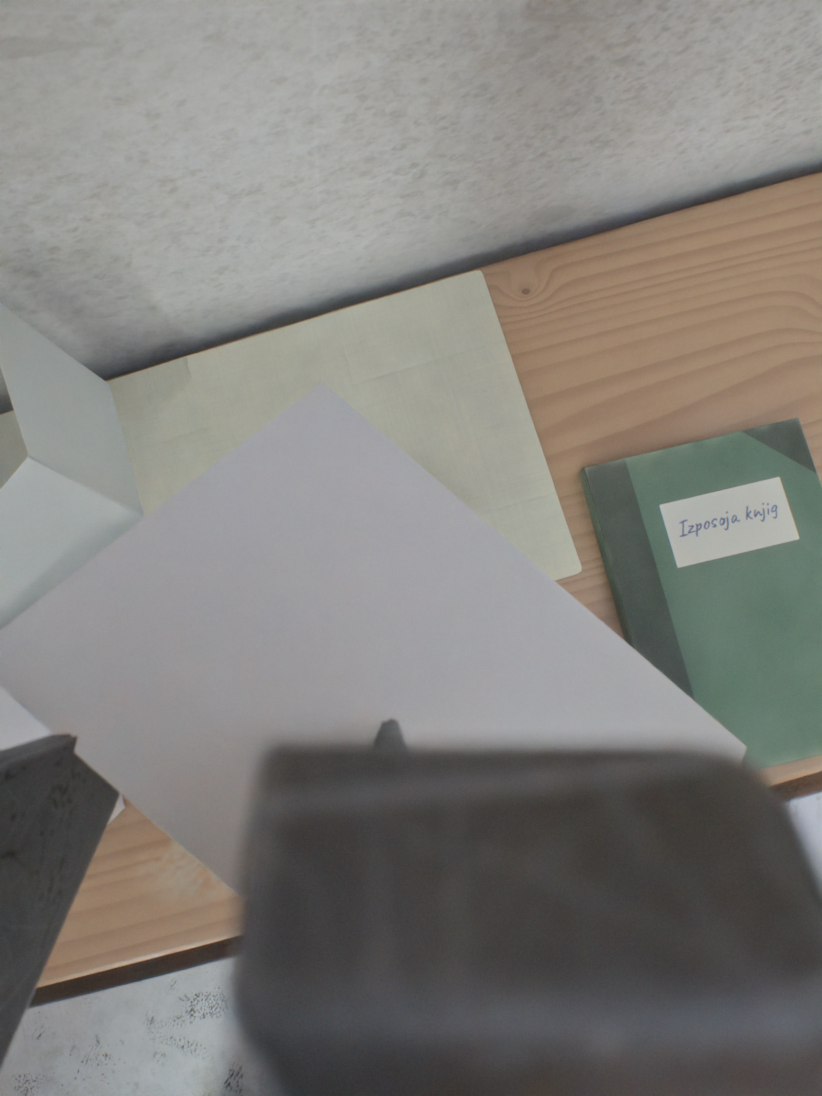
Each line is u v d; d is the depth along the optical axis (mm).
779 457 450
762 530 443
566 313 491
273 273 464
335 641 148
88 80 293
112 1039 484
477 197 445
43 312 434
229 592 144
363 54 320
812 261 486
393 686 149
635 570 445
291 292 491
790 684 428
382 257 480
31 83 287
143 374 505
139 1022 485
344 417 177
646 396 478
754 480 449
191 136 338
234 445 491
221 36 291
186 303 468
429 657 155
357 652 149
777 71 402
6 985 102
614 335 487
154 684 130
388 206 430
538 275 497
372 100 347
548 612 173
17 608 428
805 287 483
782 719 425
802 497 445
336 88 334
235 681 136
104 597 134
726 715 427
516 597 172
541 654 167
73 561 446
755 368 476
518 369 487
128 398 502
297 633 146
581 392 482
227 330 514
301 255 453
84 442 428
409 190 421
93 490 415
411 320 497
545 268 498
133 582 138
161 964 517
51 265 396
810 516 443
